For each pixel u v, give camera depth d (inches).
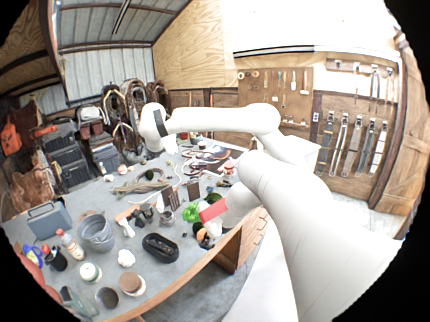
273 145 18.62
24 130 52.32
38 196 44.89
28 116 54.65
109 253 20.30
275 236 25.99
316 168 77.76
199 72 117.60
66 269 14.42
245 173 10.05
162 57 144.49
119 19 91.28
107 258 19.26
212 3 87.82
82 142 121.13
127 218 27.42
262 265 20.83
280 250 22.88
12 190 34.80
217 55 101.11
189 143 65.56
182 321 26.90
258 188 7.64
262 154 9.79
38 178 46.71
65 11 57.43
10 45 11.63
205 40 103.37
